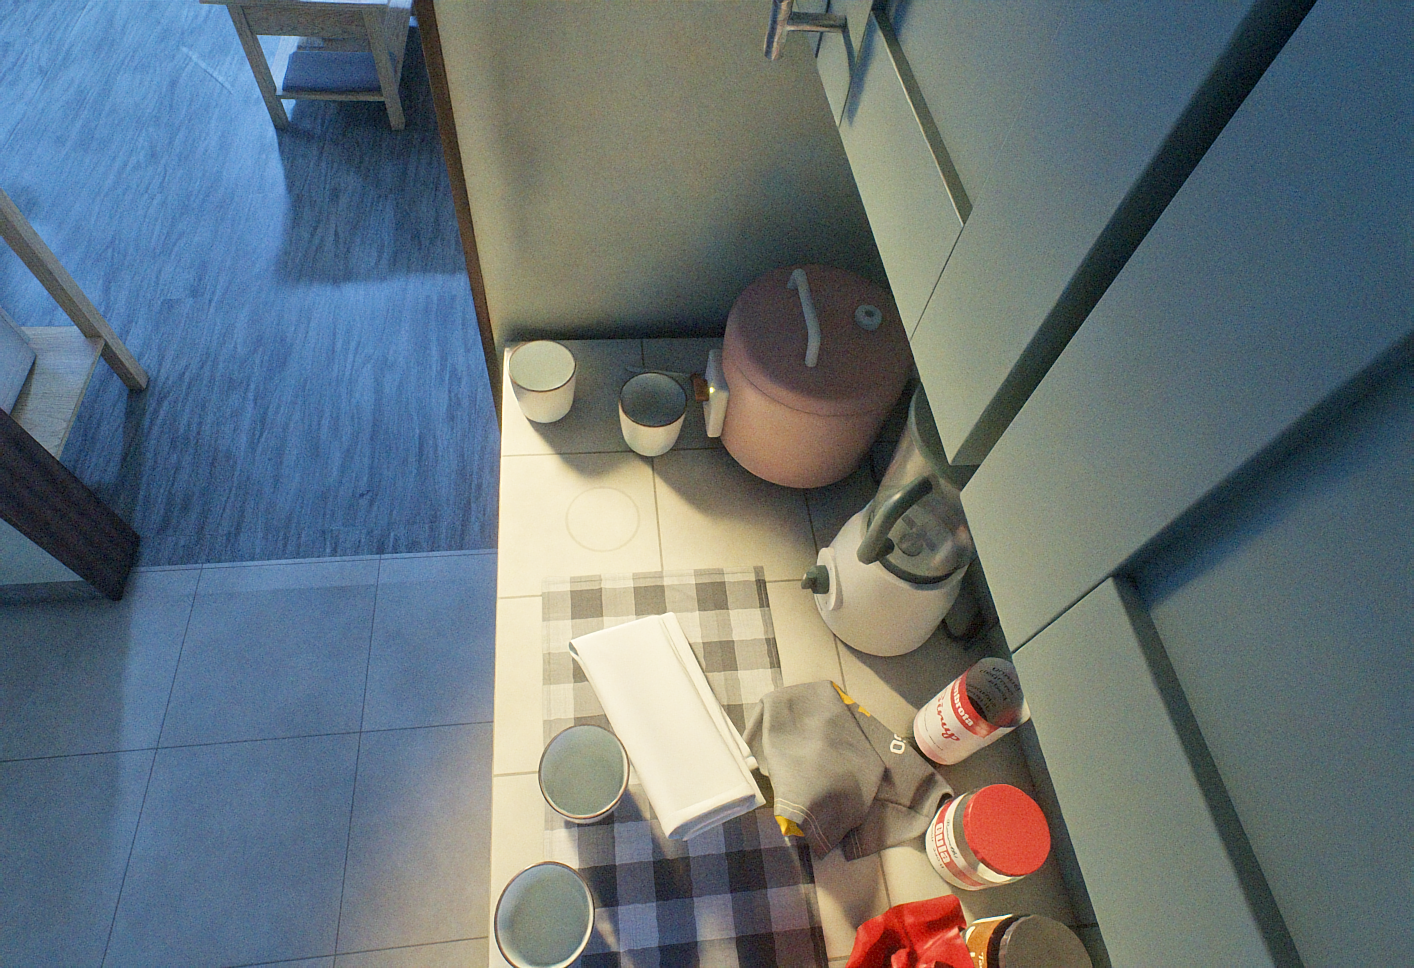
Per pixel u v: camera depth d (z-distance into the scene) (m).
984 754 0.876
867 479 1.061
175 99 2.669
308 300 2.244
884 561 0.808
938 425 0.345
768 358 0.886
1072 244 0.245
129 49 2.793
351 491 1.929
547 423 1.060
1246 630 0.194
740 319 0.916
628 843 0.790
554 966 0.683
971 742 0.761
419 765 1.606
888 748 0.852
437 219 2.472
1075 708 0.253
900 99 0.370
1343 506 0.168
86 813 1.502
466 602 1.804
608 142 0.912
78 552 1.592
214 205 2.414
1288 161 0.169
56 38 2.787
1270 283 0.175
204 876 1.465
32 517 1.466
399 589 1.805
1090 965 0.665
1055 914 0.795
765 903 0.774
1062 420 0.254
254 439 1.981
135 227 2.333
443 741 1.636
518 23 0.787
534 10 0.778
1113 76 0.223
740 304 0.930
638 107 0.879
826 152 0.956
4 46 2.735
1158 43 0.205
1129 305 0.220
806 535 1.005
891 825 0.823
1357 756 0.167
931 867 0.808
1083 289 0.250
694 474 1.039
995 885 0.745
